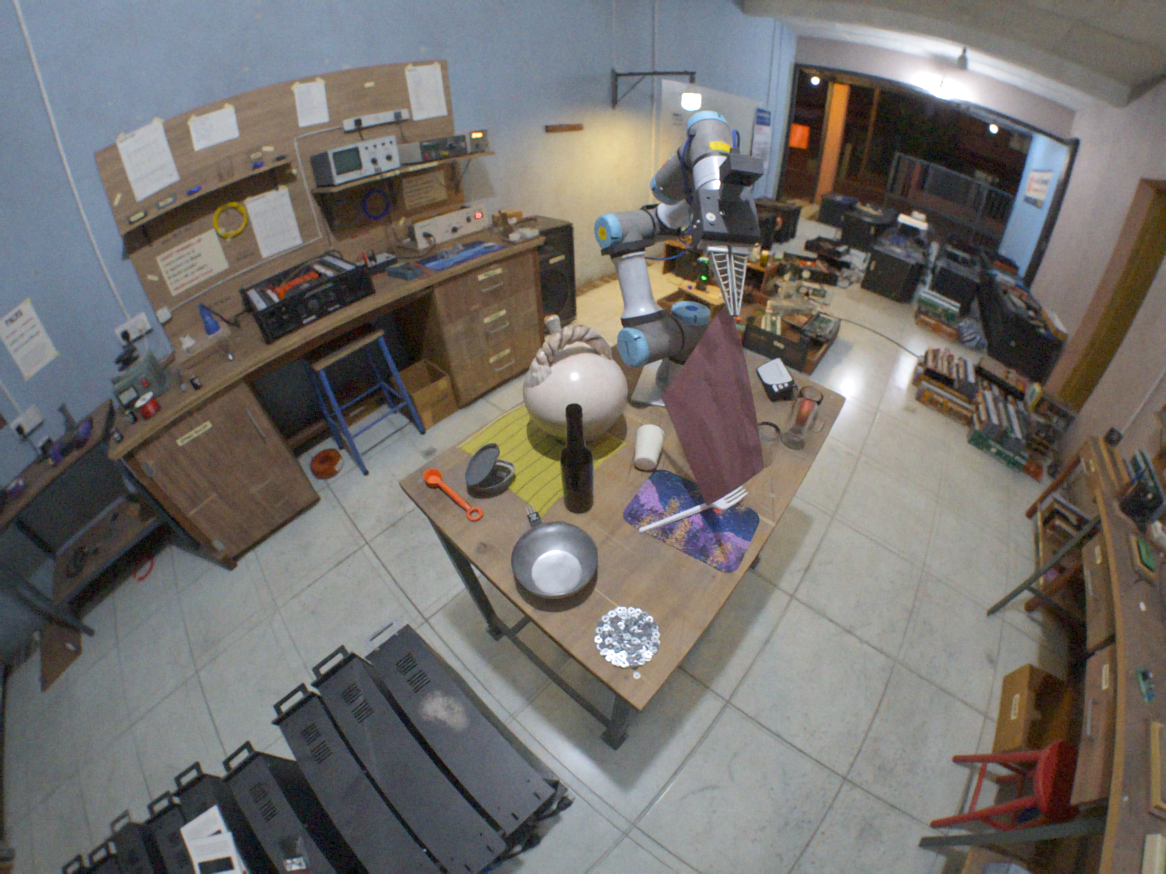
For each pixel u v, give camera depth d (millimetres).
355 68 1363
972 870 442
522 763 697
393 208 1973
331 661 1253
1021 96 2325
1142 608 434
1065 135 2161
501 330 2176
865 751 979
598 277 3649
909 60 3126
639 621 580
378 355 2400
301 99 1279
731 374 508
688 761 1043
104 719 828
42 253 676
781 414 928
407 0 1288
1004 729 848
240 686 1123
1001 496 1696
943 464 1897
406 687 807
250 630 1299
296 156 1432
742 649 1301
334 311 1455
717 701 1176
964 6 1319
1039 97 2139
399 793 632
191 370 1181
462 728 748
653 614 593
